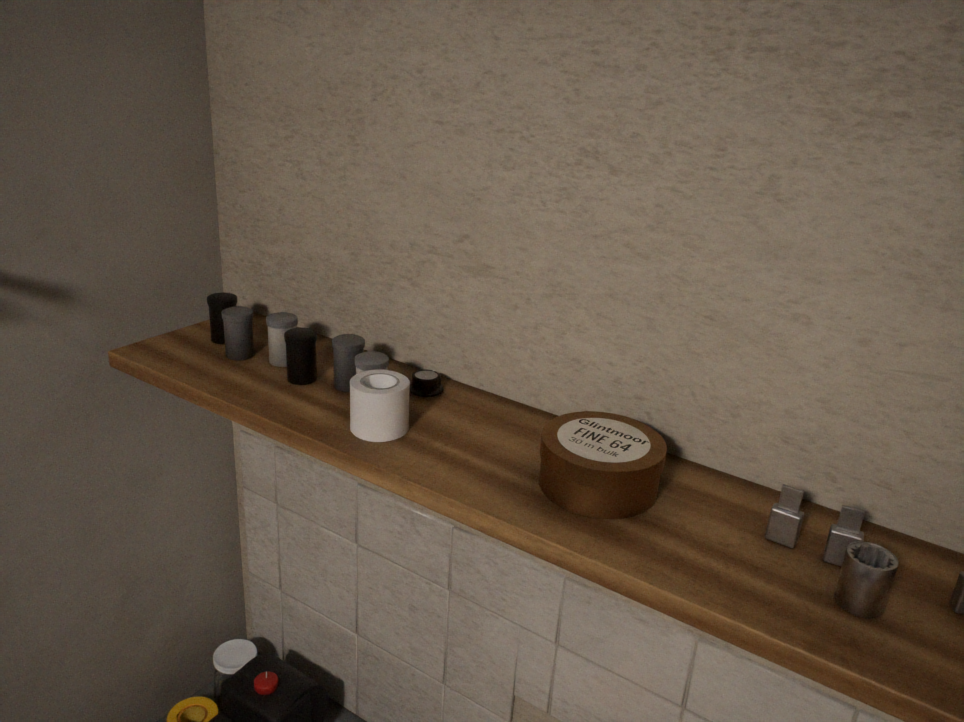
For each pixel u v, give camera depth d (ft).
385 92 2.818
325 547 3.746
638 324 2.532
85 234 3.040
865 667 1.771
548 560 2.149
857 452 2.266
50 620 3.358
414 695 3.695
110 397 3.313
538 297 2.711
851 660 1.788
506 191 2.660
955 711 1.670
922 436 2.158
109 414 3.330
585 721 3.136
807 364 2.273
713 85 2.196
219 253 3.574
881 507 2.274
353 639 3.834
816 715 2.562
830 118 2.059
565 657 3.098
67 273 3.022
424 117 2.757
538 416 2.786
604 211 2.484
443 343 3.005
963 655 1.822
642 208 2.412
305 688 3.621
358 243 3.098
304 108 3.051
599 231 2.513
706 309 2.392
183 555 3.870
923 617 1.934
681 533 2.196
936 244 2.008
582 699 3.112
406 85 2.760
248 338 3.065
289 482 3.755
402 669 3.689
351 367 2.843
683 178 2.316
